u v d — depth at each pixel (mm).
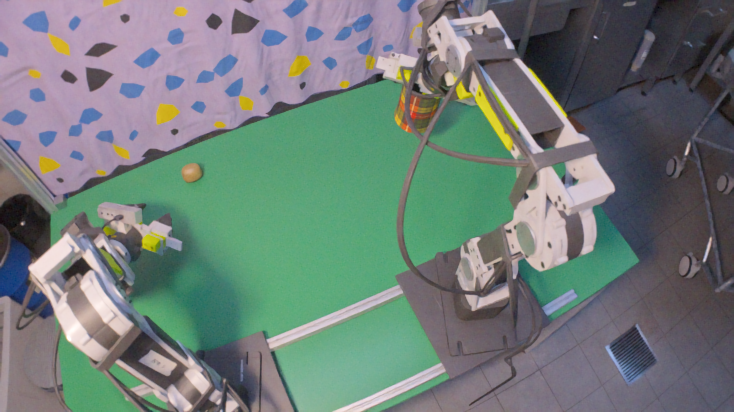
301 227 934
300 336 783
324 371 766
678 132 2193
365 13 1003
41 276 383
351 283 865
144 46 800
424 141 489
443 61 585
